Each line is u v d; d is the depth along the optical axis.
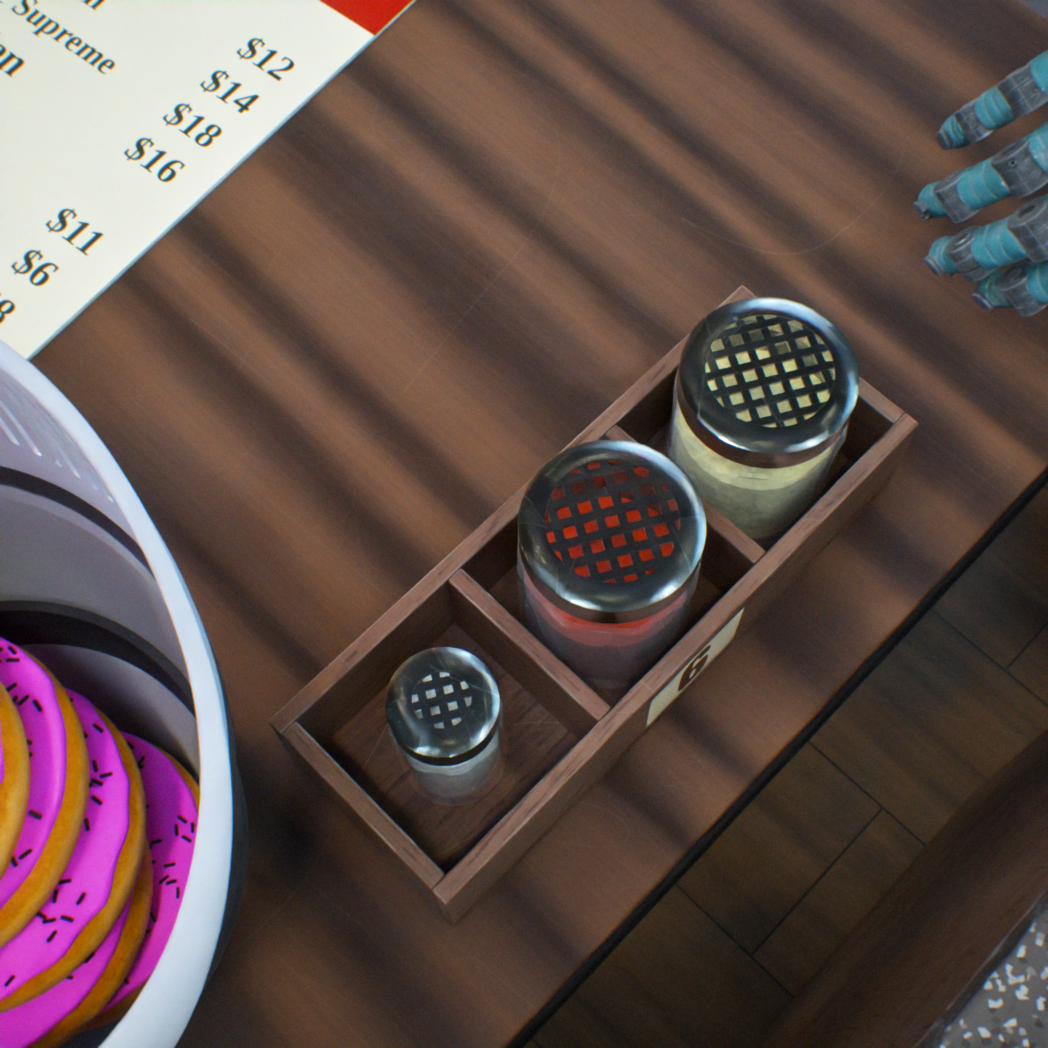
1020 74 0.482
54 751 0.397
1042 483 0.608
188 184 0.666
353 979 0.522
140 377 0.627
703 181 0.665
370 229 0.657
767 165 0.669
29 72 0.694
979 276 0.522
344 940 0.528
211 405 0.621
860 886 1.266
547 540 0.488
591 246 0.652
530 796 0.494
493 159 0.672
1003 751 1.314
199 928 0.325
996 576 1.385
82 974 0.440
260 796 0.550
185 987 0.324
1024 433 0.610
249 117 0.681
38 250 0.652
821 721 0.567
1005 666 1.347
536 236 0.654
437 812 0.539
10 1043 0.436
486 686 0.483
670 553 0.534
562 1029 1.221
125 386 0.625
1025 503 0.608
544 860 0.539
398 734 0.478
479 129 0.680
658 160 0.671
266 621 0.580
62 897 0.412
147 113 0.683
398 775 0.545
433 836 0.535
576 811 0.546
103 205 0.661
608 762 0.537
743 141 0.675
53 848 0.391
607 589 0.481
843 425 0.511
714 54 0.696
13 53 0.699
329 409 0.619
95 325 0.638
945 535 0.591
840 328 0.632
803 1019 0.883
